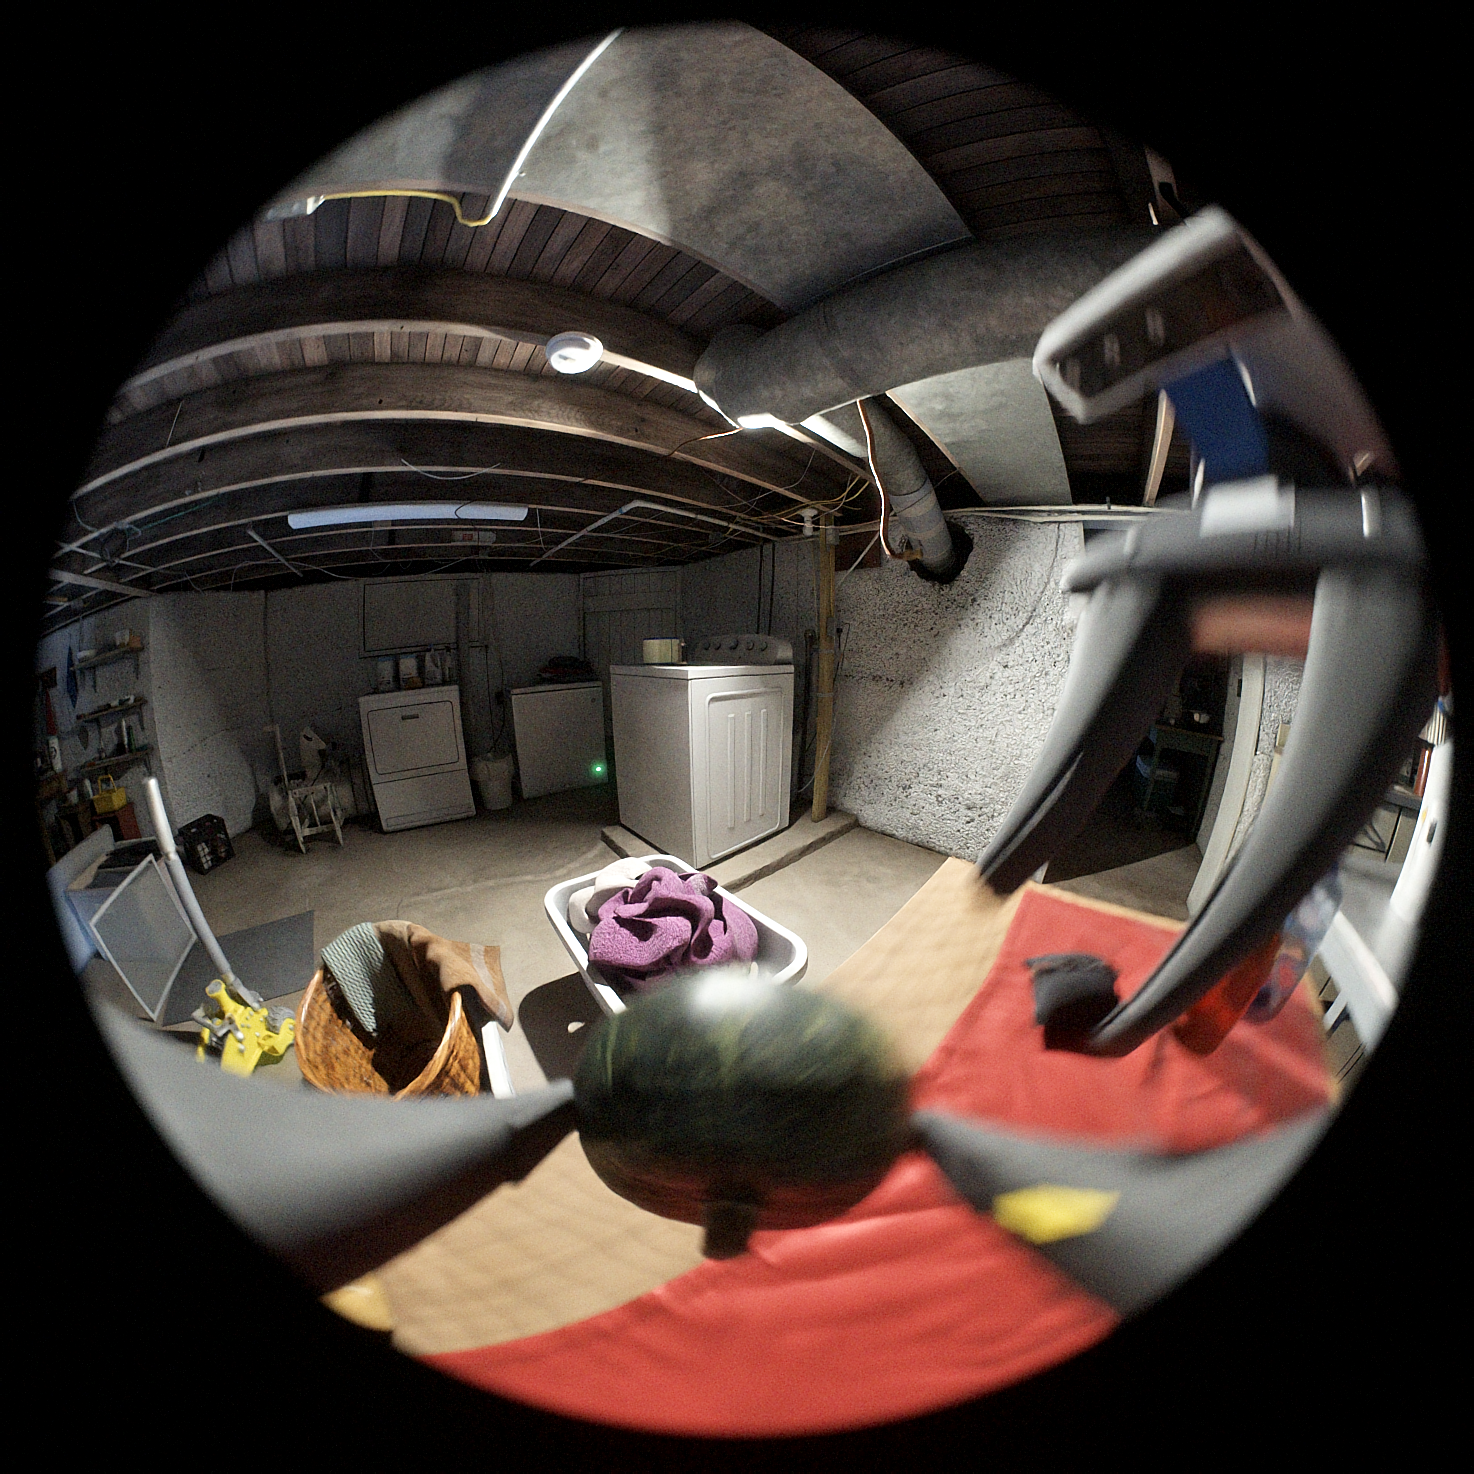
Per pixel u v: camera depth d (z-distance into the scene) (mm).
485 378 751
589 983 743
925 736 2008
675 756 1710
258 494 637
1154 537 66
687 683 1580
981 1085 142
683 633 3555
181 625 722
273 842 1396
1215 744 1385
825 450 1234
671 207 247
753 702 1858
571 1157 109
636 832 2091
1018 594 1521
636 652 3647
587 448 1397
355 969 509
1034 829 64
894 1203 85
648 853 1933
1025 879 66
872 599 2125
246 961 549
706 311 681
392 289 250
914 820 2101
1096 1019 145
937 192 157
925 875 1798
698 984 61
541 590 3297
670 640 1928
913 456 1257
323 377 386
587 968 764
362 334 356
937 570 1882
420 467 969
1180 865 1354
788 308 528
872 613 2144
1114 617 73
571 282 496
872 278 402
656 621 3576
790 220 282
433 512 1304
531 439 1226
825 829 2224
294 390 333
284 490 739
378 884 1396
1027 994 202
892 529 1947
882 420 1045
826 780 2305
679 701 1634
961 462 1147
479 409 780
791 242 336
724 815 1830
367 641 2284
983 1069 153
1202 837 1414
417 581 2493
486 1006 592
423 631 2619
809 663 2173
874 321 405
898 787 2164
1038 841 64
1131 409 617
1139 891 1282
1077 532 1233
